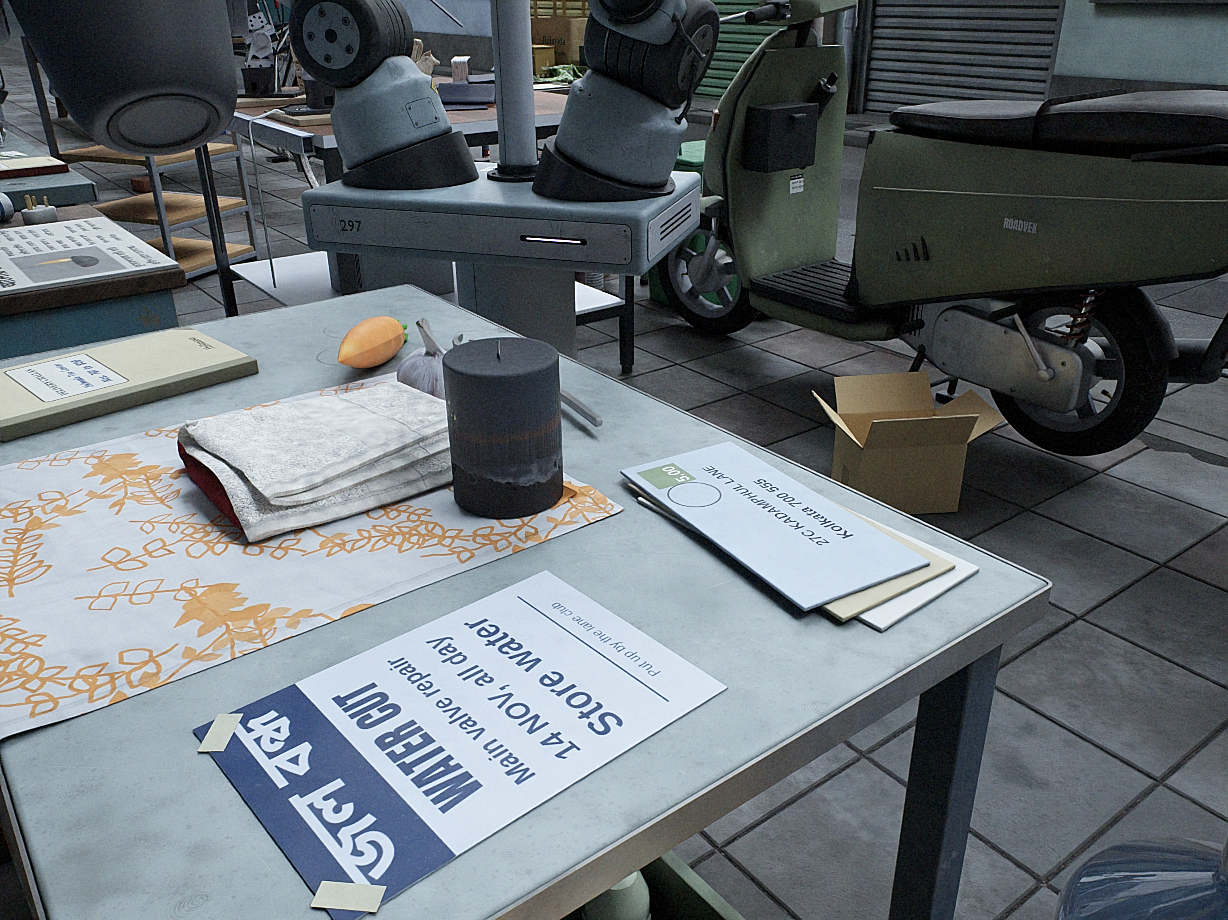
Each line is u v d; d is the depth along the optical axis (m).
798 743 0.474
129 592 0.588
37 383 0.860
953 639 0.541
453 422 0.647
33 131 8.015
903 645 0.534
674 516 0.658
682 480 0.692
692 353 3.209
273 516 0.640
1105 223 2.019
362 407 0.756
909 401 2.338
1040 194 2.098
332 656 0.531
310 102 2.506
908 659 0.524
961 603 0.569
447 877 0.400
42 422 0.798
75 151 3.957
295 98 2.820
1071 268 2.119
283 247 4.536
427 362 0.812
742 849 1.386
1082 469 2.431
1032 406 2.440
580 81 1.268
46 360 0.912
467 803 0.434
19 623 0.560
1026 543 2.121
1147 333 2.154
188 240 4.376
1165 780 1.506
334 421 0.732
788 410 2.787
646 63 1.194
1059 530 2.168
